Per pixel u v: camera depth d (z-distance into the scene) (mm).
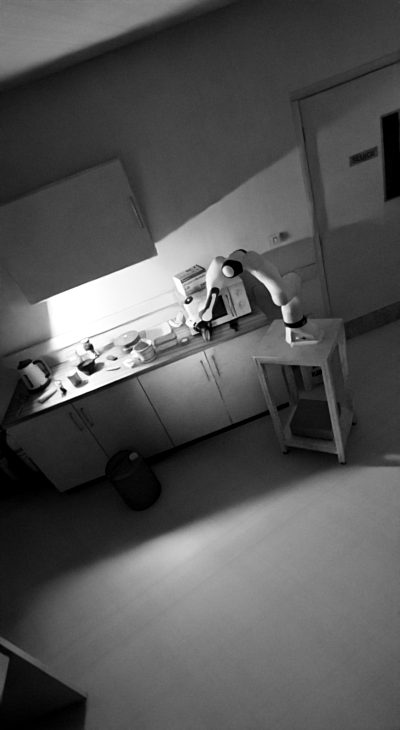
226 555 2325
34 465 3235
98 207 2284
